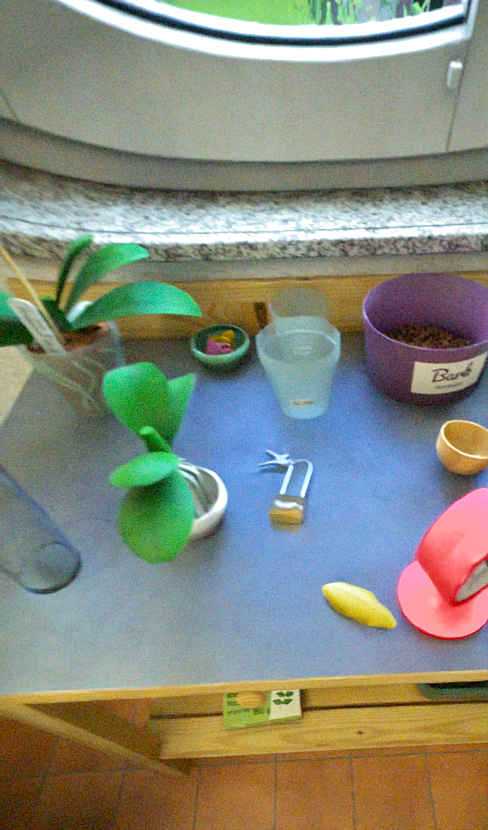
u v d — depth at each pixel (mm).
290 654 446
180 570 502
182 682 432
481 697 1022
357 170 706
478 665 438
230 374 698
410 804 1121
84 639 457
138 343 747
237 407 655
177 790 1143
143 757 897
